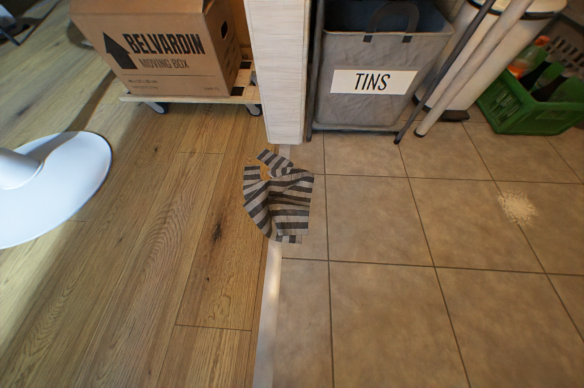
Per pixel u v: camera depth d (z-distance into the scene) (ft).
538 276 1.684
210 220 2.007
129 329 1.552
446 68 1.650
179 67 2.107
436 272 1.716
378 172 2.266
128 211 2.077
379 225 1.943
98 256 1.845
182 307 1.621
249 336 1.513
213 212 2.051
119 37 1.881
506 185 2.144
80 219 2.042
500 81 2.495
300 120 2.161
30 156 2.258
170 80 2.247
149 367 1.433
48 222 1.987
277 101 1.963
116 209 2.092
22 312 1.626
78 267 1.799
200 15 1.694
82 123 2.799
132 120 2.810
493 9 1.794
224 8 2.120
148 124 2.760
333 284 1.685
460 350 1.446
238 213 2.040
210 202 2.112
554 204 2.019
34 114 2.922
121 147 2.547
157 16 1.718
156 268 1.780
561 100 2.425
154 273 1.759
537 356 1.420
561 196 2.064
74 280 1.743
